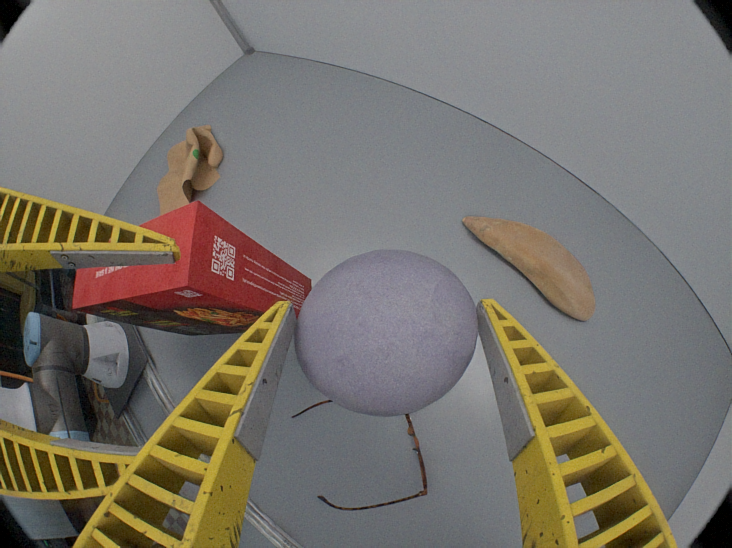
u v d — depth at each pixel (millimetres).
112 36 302
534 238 278
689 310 226
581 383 261
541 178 342
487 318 85
